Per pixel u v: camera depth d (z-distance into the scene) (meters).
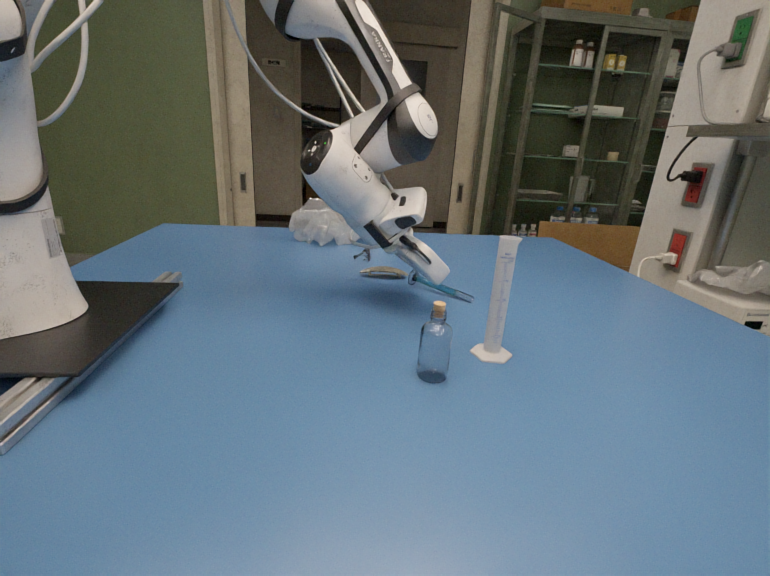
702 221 1.172
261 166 4.974
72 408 0.436
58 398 0.439
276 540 0.307
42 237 0.511
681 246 1.232
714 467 0.409
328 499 0.345
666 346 0.668
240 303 0.733
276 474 0.367
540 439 0.433
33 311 0.508
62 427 0.408
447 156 5.140
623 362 0.607
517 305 0.806
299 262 0.995
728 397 0.533
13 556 0.284
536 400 0.501
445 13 4.614
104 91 2.542
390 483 0.365
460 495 0.357
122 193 2.749
